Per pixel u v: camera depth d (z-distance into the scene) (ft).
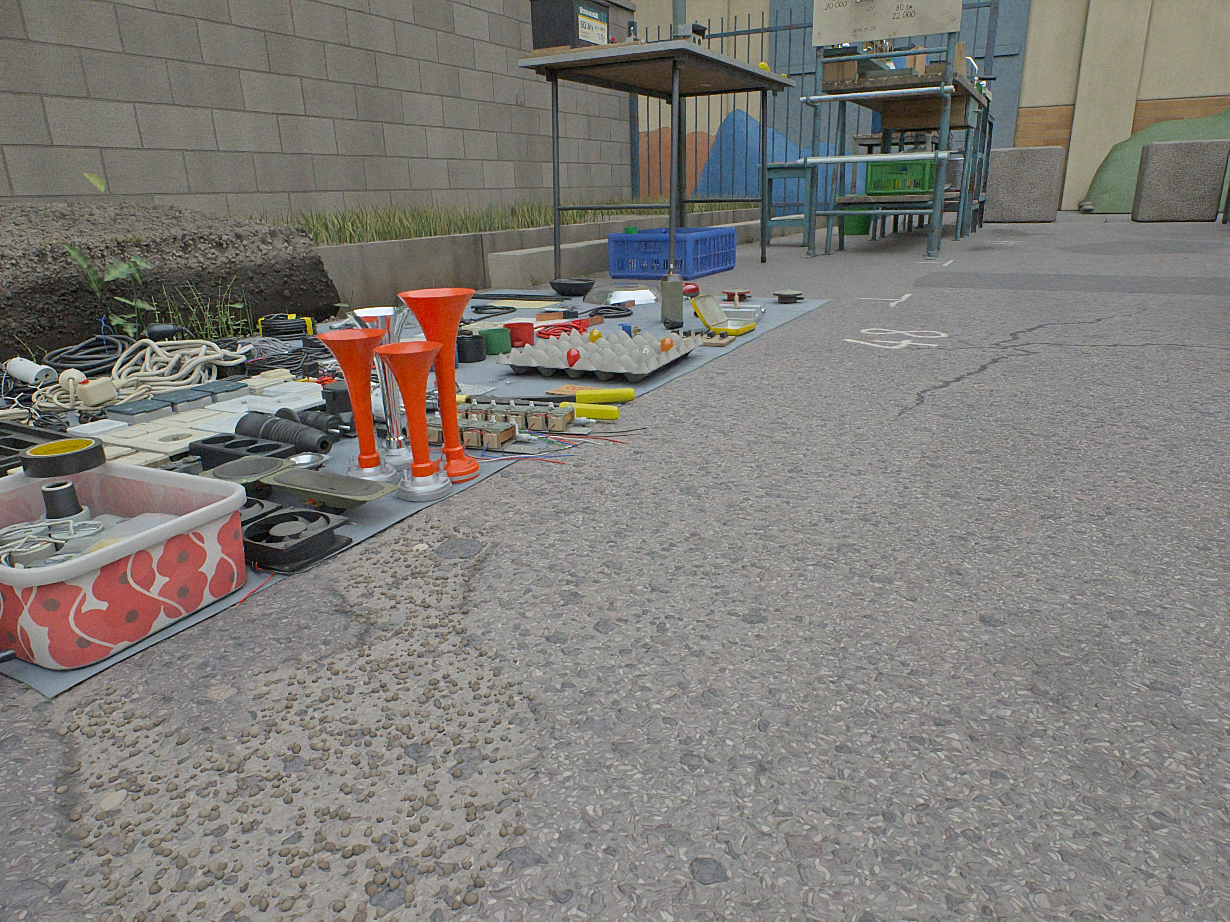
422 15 16.982
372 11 15.780
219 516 2.134
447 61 17.831
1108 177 25.609
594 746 1.598
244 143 13.694
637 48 8.108
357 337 3.015
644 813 1.421
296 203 14.786
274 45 13.961
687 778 1.503
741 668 1.844
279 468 2.940
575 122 22.730
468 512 2.805
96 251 6.377
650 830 1.383
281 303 8.066
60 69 11.059
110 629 1.924
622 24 24.342
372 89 16.035
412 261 10.797
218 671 1.891
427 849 1.356
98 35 11.433
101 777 1.560
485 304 8.184
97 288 6.135
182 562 2.076
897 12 11.200
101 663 1.925
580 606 2.143
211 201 13.296
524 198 19.556
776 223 15.042
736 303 6.608
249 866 1.341
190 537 2.085
